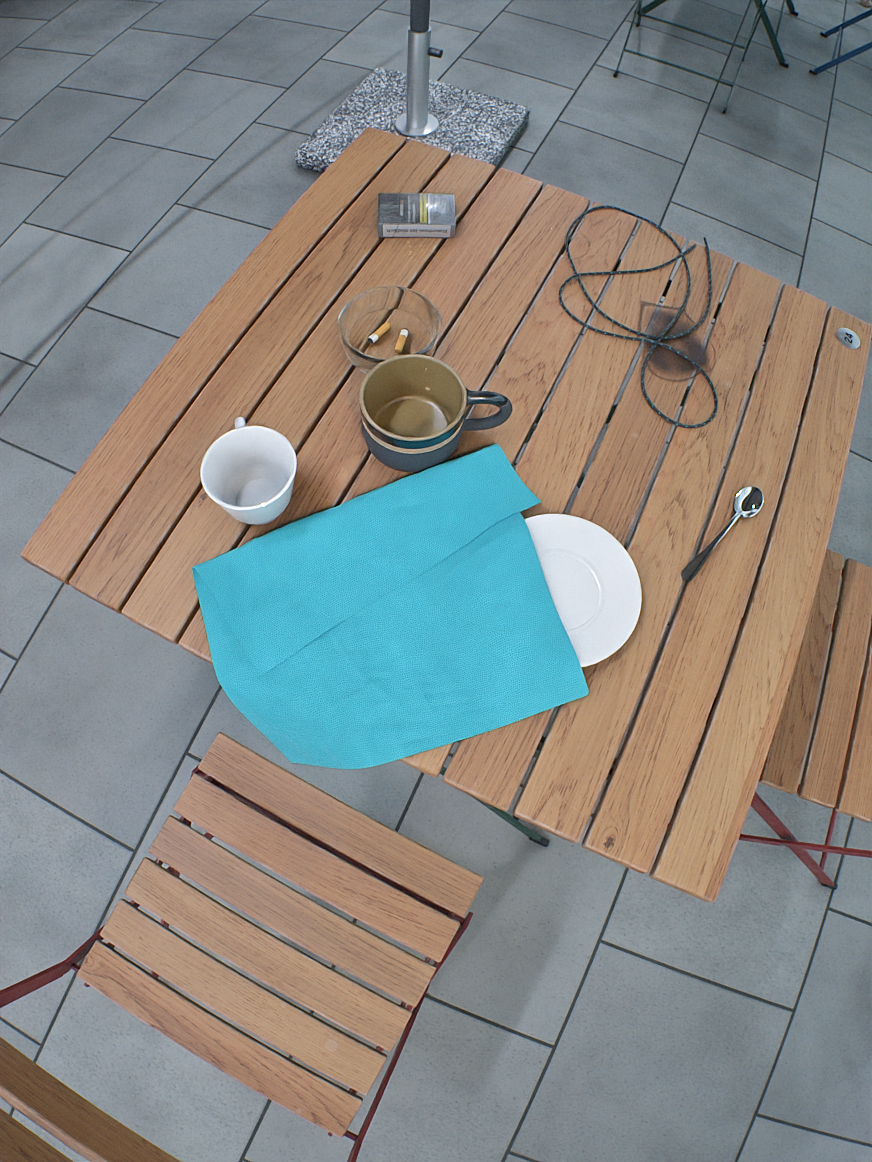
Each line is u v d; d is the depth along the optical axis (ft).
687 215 6.229
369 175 2.863
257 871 2.743
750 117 6.941
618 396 5.423
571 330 2.592
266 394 2.475
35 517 4.892
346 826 2.822
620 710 2.105
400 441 2.174
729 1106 3.714
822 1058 3.811
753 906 4.155
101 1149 1.667
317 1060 2.496
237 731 4.435
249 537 2.251
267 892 2.716
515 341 2.561
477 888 2.757
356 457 2.364
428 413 2.411
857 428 5.452
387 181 2.852
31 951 3.883
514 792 2.013
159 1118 3.587
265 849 2.775
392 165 2.892
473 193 2.842
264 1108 3.652
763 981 3.990
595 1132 3.661
